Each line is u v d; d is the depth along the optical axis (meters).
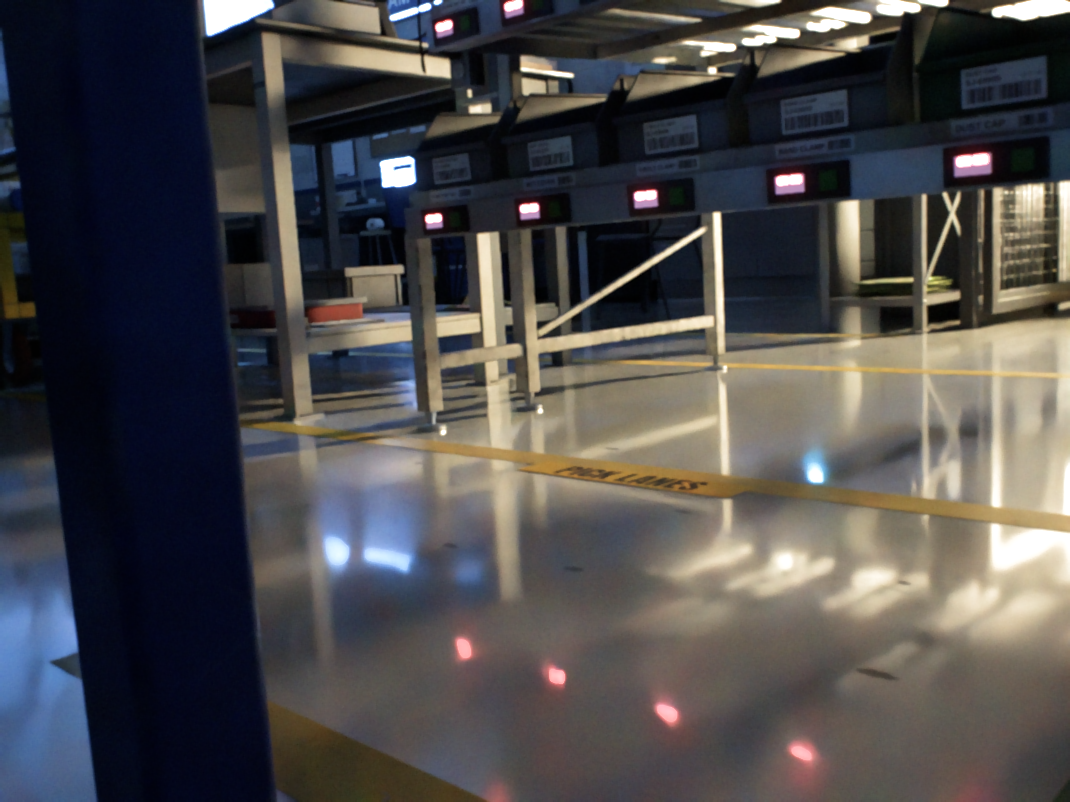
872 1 2.212
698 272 6.910
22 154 0.201
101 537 0.201
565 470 1.634
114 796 0.215
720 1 2.005
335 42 2.425
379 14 2.748
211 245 0.206
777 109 1.463
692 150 1.572
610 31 2.220
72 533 0.210
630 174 1.646
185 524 0.205
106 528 0.199
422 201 1.996
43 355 0.208
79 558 0.210
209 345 0.207
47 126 0.191
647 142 1.623
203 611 0.209
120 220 0.192
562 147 1.743
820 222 3.924
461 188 1.914
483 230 1.867
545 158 1.773
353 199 10.237
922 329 3.711
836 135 1.399
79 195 0.188
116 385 0.194
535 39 2.252
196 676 0.209
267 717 0.223
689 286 7.052
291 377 2.381
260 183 3.340
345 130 3.825
